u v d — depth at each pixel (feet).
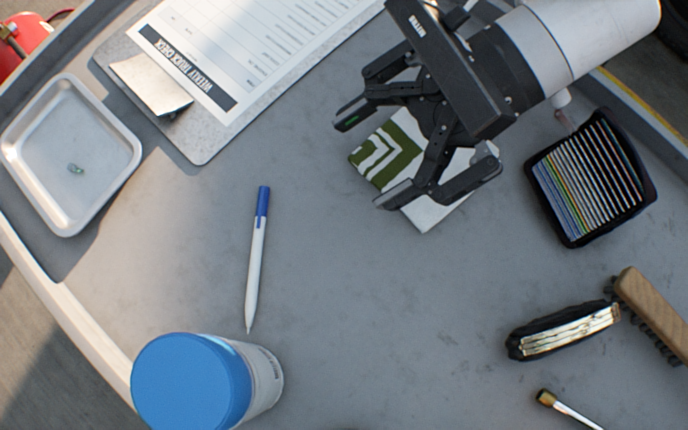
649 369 1.437
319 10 1.816
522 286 1.529
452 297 1.521
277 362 1.423
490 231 1.581
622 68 4.819
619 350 1.461
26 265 1.407
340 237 1.575
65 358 3.930
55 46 1.705
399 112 1.673
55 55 1.736
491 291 1.525
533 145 1.669
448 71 1.045
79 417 3.775
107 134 1.669
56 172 1.628
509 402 1.423
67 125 1.683
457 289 1.528
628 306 1.460
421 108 1.331
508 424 1.402
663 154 1.613
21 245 1.487
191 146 1.653
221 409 0.815
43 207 1.519
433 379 1.448
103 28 1.829
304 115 1.697
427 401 1.429
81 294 1.514
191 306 1.510
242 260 1.553
